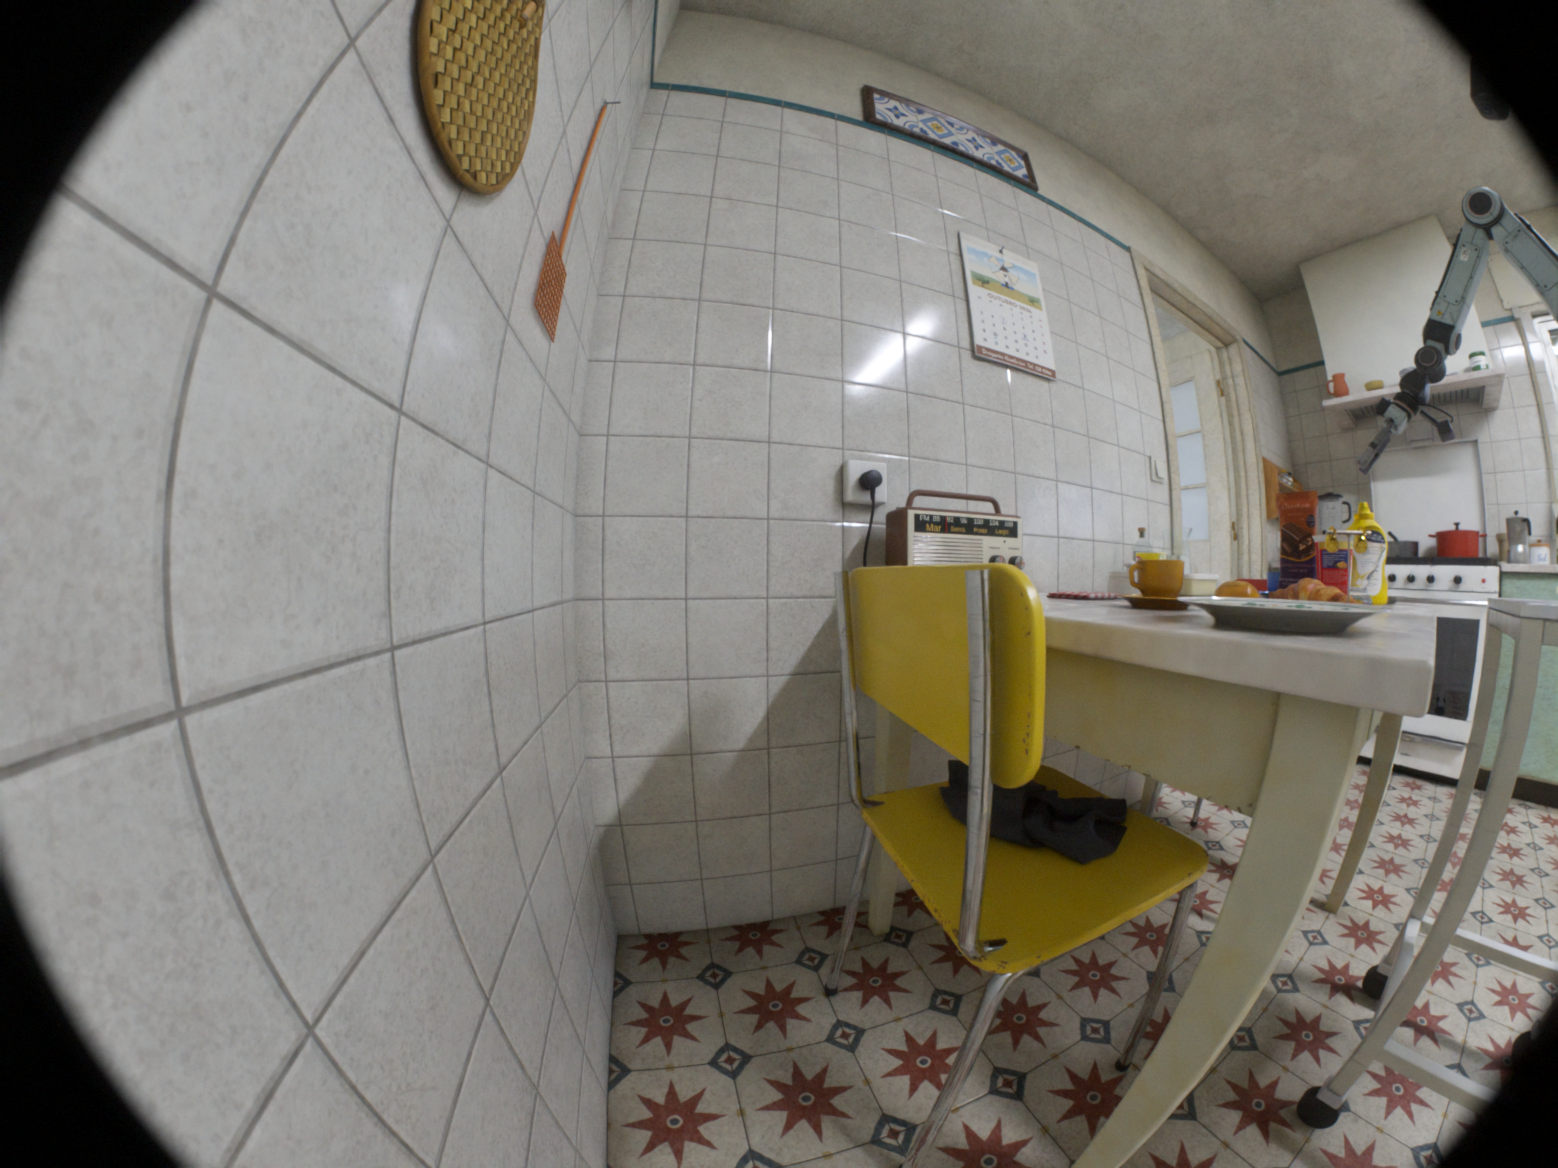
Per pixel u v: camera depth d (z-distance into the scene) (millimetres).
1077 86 814
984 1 584
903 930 808
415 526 231
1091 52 662
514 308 343
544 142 287
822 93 795
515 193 271
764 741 831
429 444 239
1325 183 693
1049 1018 516
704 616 789
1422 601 776
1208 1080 288
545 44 196
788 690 841
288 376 105
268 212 63
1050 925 322
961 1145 316
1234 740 234
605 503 729
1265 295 1545
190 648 68
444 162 159
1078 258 1062
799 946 769
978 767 284
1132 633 280
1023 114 1002
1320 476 1505
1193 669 231
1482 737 213
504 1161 128
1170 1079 179
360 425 163
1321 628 198
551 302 438
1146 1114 180
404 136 115
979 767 284
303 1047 58
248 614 97
